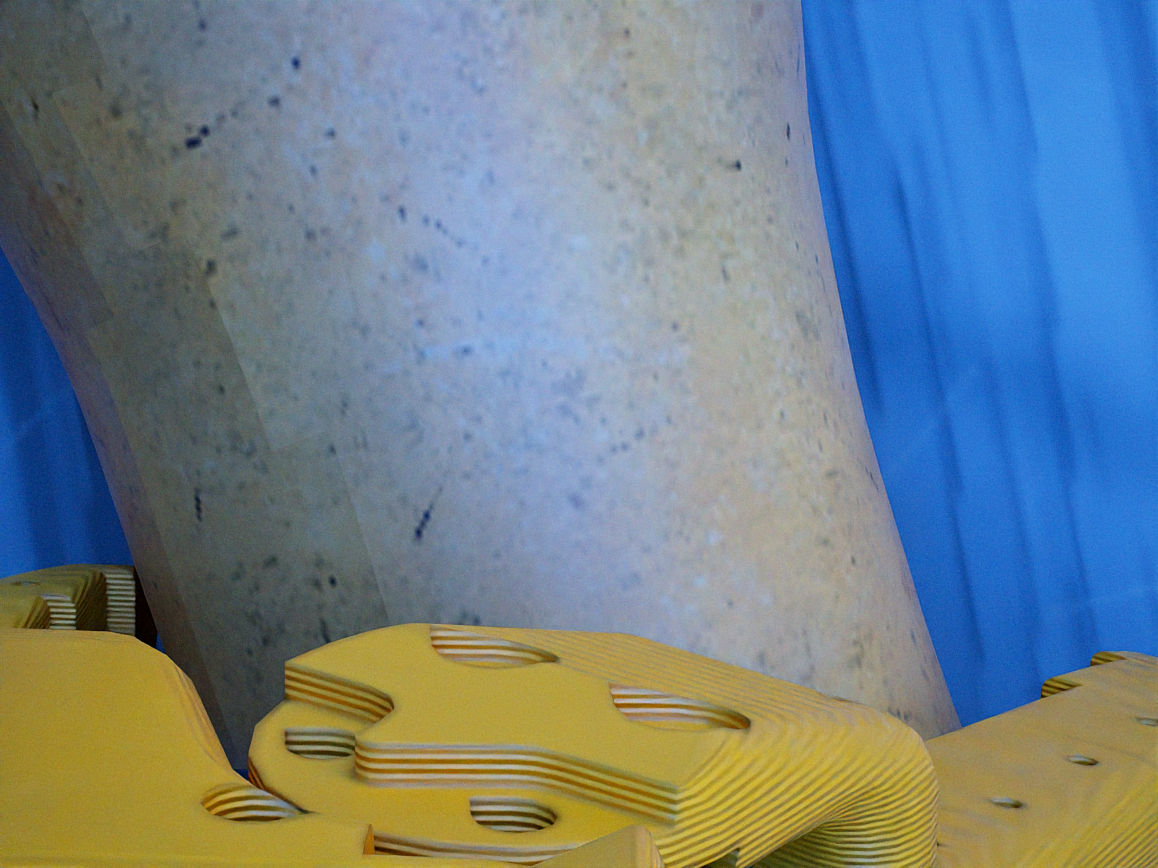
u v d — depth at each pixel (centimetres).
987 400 18.9
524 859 8.9
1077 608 18.9
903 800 10.6
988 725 14.3
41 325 19.9
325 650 10.3
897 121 19.1
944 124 19.0
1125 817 13.3
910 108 19.0
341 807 9.1
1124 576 18.8
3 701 9.6
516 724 9.6
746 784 9.4
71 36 14.2
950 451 19.0
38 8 14.3
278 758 9.6
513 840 8.9
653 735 9.5
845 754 10.2
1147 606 18.8
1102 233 18.8
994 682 18.9
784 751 9.8
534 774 9.4
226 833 8.5
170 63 14.1
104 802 8.7
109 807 8.6
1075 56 18.9
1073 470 18.9
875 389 19.1
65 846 8.3
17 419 19.9
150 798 8.7
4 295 19.9
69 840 8.4
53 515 19.9
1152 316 18.8
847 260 19.1
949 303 19.0
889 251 19.1
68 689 9.7
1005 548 18.9
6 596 16.1
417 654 10.3
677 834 9.1
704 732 9.6
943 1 19.0
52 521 19.9
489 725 9.5
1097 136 18.9
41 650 10.2
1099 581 18.8
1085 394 18.9
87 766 9.0
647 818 9.1
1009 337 18.9
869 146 19.1
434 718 9.6
